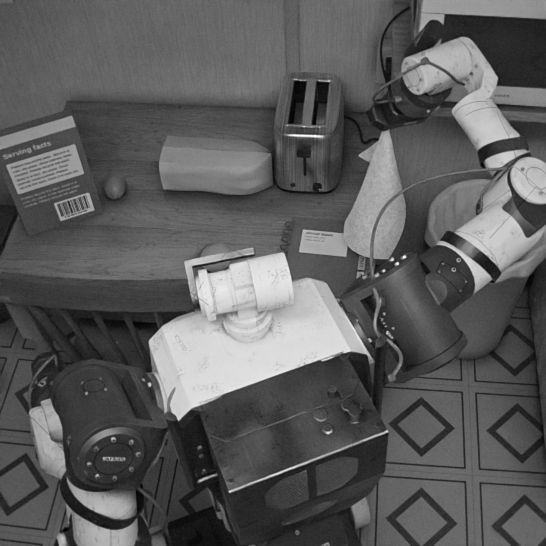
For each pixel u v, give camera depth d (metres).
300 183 1.901
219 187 1.905
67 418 0.928
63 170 1.769
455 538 2.132
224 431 0.903
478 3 1.402
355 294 1.033
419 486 2.231
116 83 2.142
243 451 0.886
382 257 1.751
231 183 1.885
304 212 1.898
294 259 1.783
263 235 1.856
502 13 1.413
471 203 2.301
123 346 2.024
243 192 1.911
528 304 2.622
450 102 1.611
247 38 1.984
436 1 1.408
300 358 0.967
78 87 2.165
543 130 2.127
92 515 0.993
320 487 0.929
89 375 0.970
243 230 1.867
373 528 2.157
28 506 2.217
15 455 2.319
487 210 1.138
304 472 0.884
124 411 0.922
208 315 0.918
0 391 2.460
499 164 1.190
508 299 2.223
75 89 2.172
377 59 1.952
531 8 1.398
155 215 1.905
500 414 2.368
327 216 1.888
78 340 2.039
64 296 1.623
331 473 0.914
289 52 2.000
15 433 2.365
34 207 1.814
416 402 2.402
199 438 0.966
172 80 2.117
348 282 1.738
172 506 2.211
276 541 1.157
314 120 1.893
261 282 0.914
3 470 2.288
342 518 2.007
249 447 0.889
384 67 1.967
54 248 1.847
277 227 1.870
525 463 2.265
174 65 2.075
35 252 1.841
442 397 2.410
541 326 2.396
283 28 1.950
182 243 1.846
